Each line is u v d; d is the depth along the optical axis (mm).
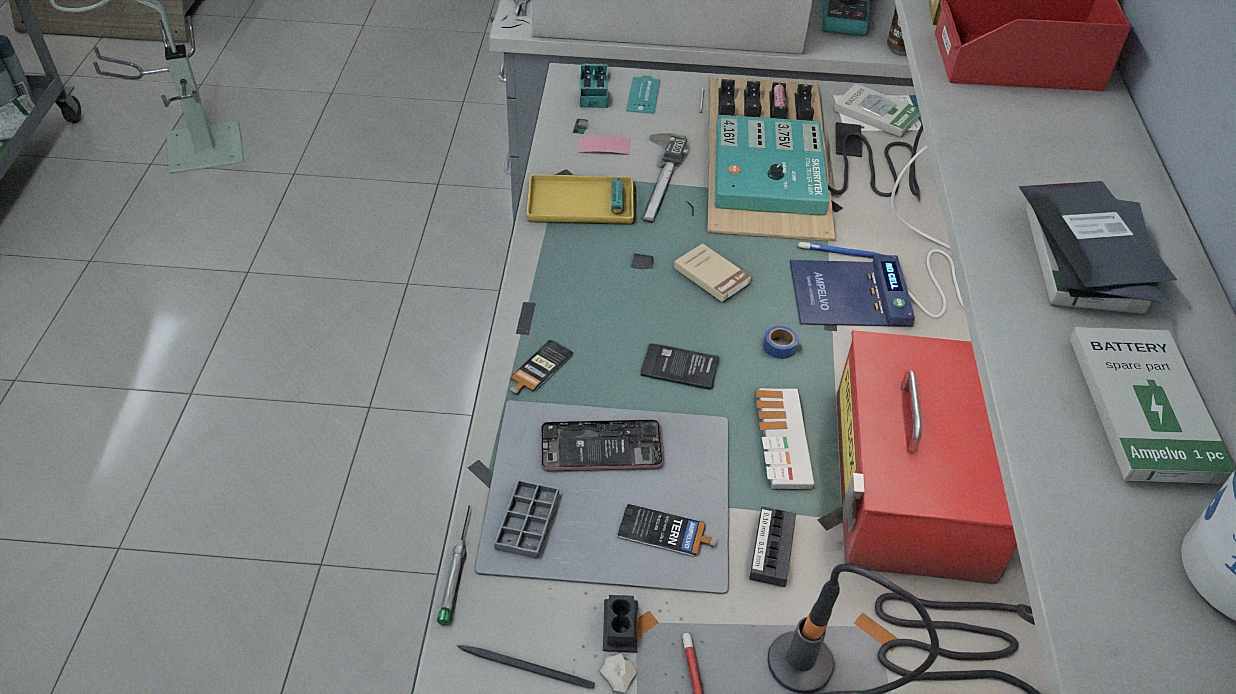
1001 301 860
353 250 2670
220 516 2106
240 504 2127
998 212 940
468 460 1253
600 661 1080
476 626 1103
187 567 2024
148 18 3294
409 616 1965
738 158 1625
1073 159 999
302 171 2888
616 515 1201
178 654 1900
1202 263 900
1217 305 864
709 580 1146
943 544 1111
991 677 1080
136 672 1874
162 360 2392
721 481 1239
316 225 2733
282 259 2639
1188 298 869
